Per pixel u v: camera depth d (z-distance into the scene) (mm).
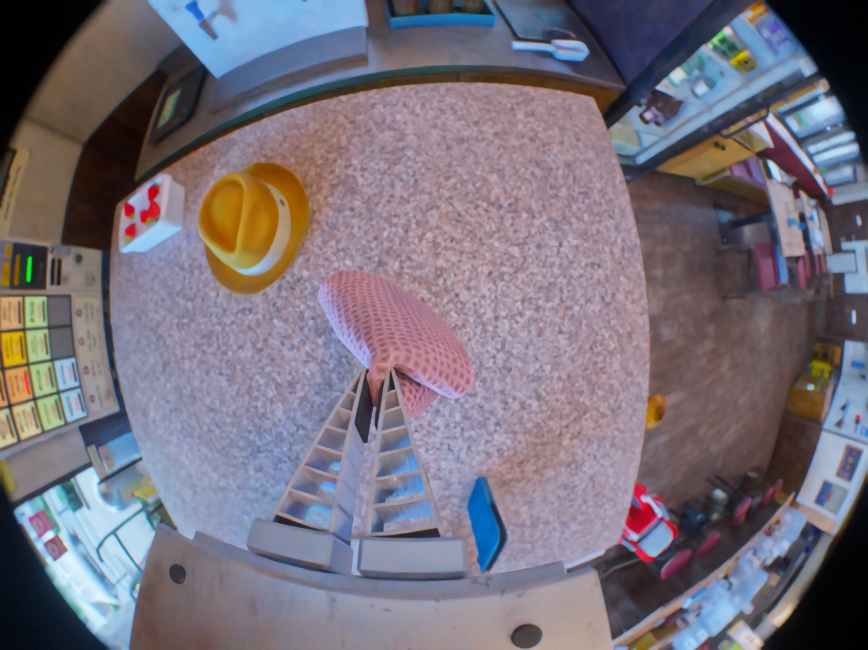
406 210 483
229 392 484
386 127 472
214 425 486
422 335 155
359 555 55
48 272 234
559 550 538
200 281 469
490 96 475
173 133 447
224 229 371
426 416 502
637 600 958
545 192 491
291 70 434
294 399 491
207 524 497
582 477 526
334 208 477
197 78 432
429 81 538
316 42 429
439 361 144
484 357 501
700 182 1337
